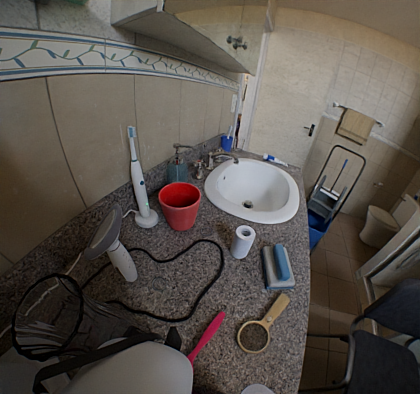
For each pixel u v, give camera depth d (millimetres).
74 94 183
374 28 731
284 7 985
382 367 284
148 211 385
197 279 299
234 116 1071
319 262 1301
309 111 1463
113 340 65
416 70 735
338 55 1008
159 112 417
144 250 325
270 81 1422
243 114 1782
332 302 967
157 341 189
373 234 1433
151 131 420
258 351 187
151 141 437
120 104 288
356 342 394
